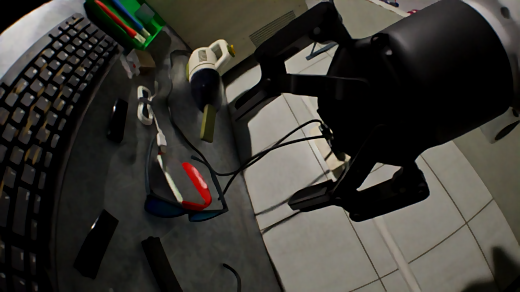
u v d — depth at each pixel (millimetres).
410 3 589
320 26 96
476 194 276
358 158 108
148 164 188
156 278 140
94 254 87
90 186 123
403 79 87
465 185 294
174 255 187
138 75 276
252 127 568
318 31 95
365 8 358
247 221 393
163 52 395
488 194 264
